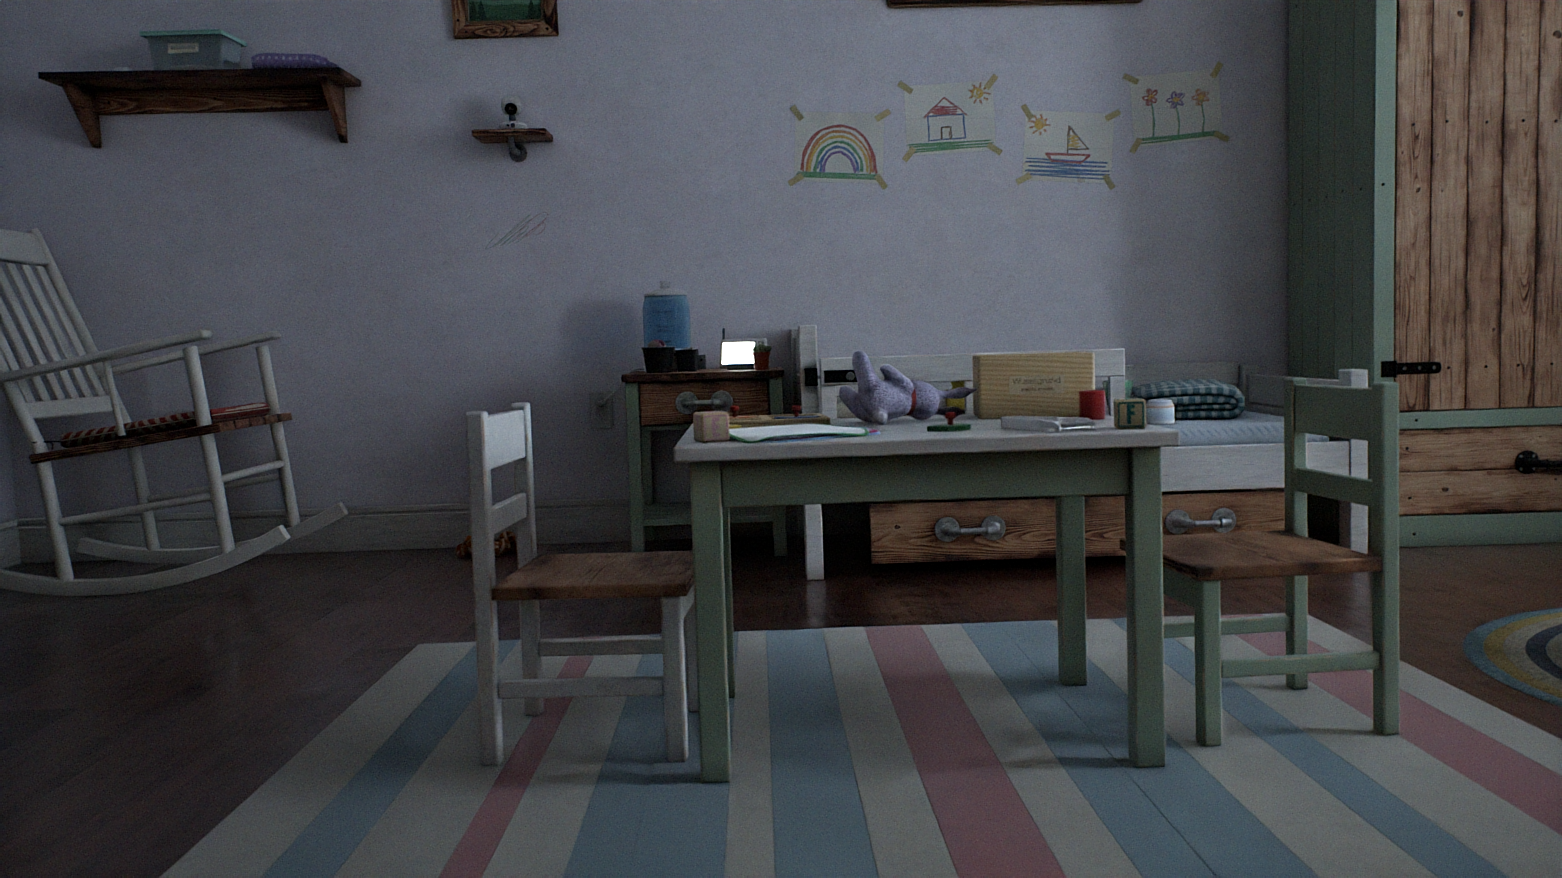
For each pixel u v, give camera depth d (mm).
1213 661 1948
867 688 2334
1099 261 4168
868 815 1718
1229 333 4194
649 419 3769
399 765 1990
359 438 4153
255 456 4149
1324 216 3885
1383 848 1570
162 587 3541
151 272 4102
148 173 4081
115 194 4083
